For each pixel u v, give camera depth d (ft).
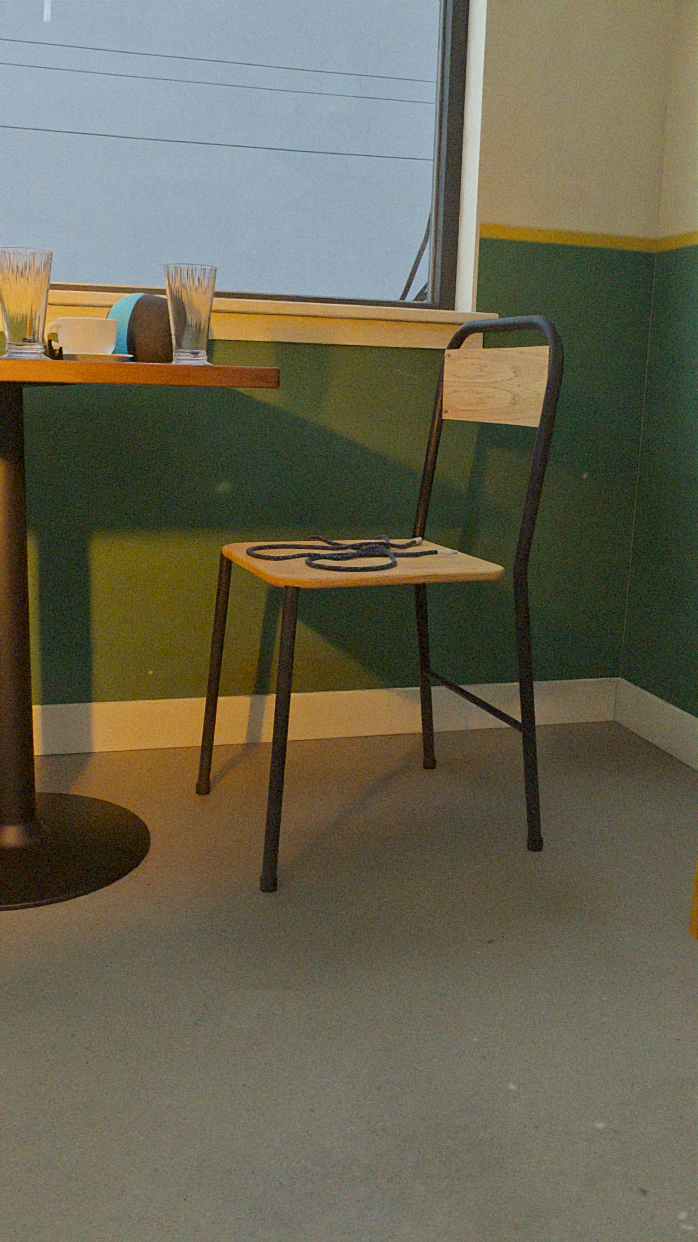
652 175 7.034
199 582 6.788
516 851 5.540
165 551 6.685
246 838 5.592
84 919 4.684
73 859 5.159
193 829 5.680
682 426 6.934
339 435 6.832
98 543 6.561
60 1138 3.303
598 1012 4.099
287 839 5.597
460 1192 3.137
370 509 6.996
